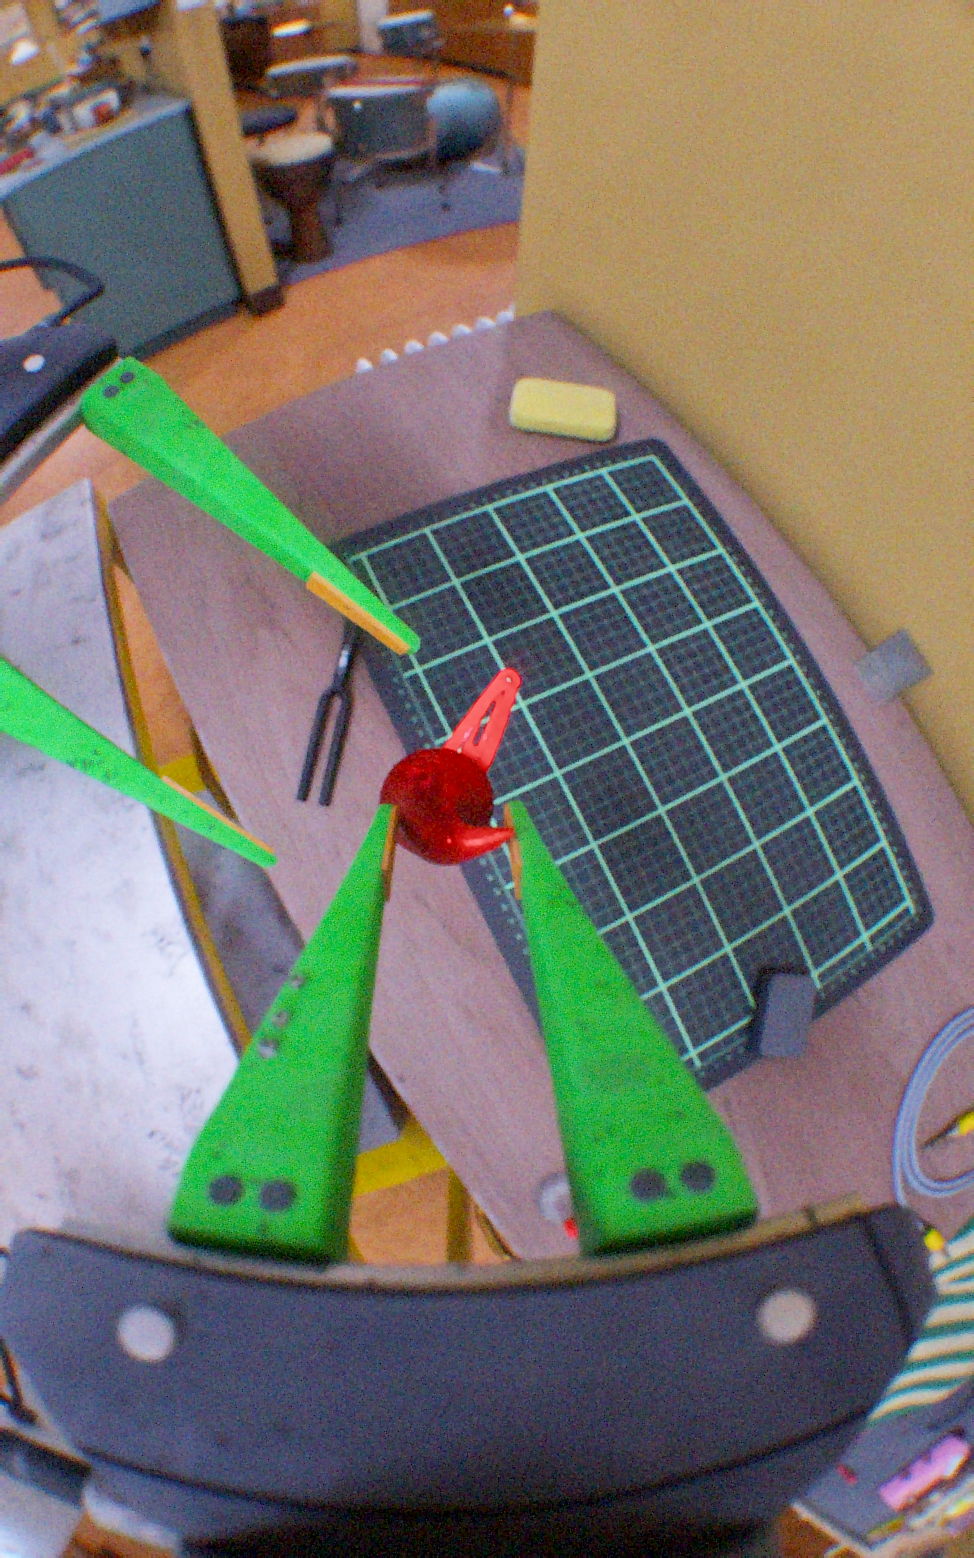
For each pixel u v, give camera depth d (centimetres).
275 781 38.0
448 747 18.3
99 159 77.7
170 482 14.1
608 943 35.7
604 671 39.6
